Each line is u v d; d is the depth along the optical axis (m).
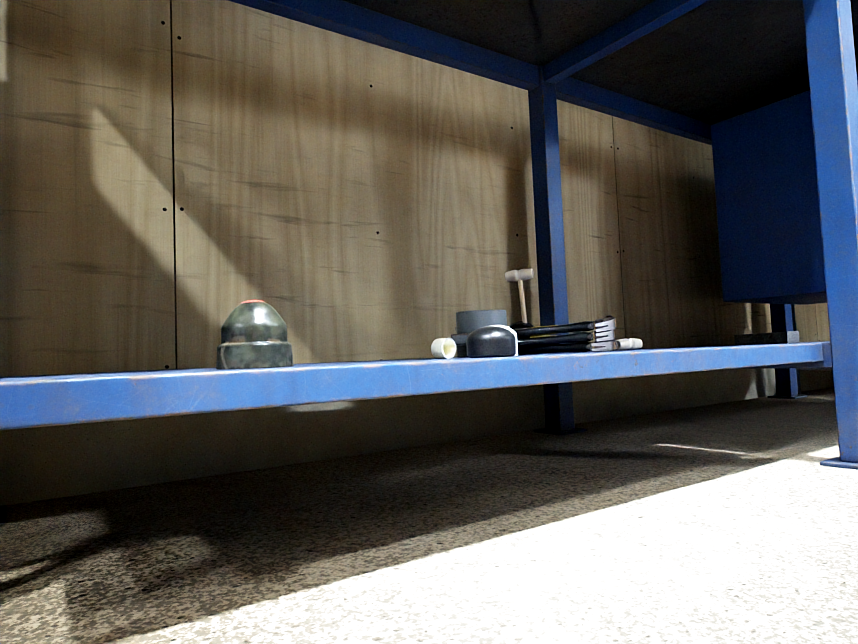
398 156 1.311
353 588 0.504
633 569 0.522
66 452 0.923
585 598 0.465
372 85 1.287
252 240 1.112
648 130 1.845
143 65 1.026
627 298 1.727
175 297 1.032
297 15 1.112
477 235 1.423
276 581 0.528
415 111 1.346
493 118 1.480
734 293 1.688
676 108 1.745
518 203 1.508
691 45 1.382
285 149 1.163
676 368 0.714
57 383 0.358
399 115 1.321
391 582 0.514
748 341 1.548
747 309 2.102
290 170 1.165
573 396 1.571
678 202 1.909
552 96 1.460
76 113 0.963
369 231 1.256
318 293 1.180
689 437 1.257
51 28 0.952
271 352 0.517
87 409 0.366
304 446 1.141
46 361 0.916
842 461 0.917
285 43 1.179
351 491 0.874
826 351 0.940
